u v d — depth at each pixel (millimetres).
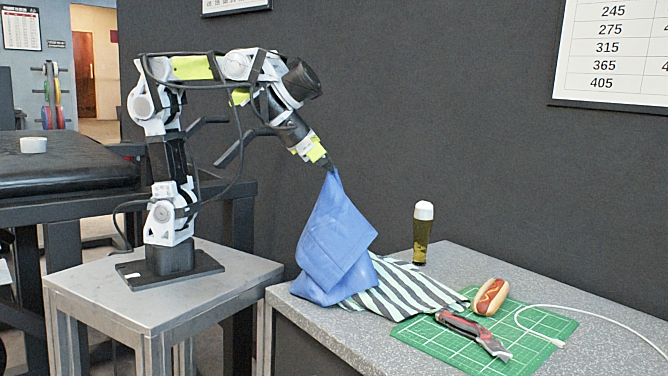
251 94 805
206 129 2461
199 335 2464
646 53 900
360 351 766
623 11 923
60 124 7380
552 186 1071
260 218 2115
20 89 7528
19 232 1897
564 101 1027
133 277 915
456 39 1229
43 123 7497
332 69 1628
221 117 2137
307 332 869
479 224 1230
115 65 11236
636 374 742
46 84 7254
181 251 941
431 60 1298
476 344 799
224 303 898
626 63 927
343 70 1584
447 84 1265
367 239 917
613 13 937
